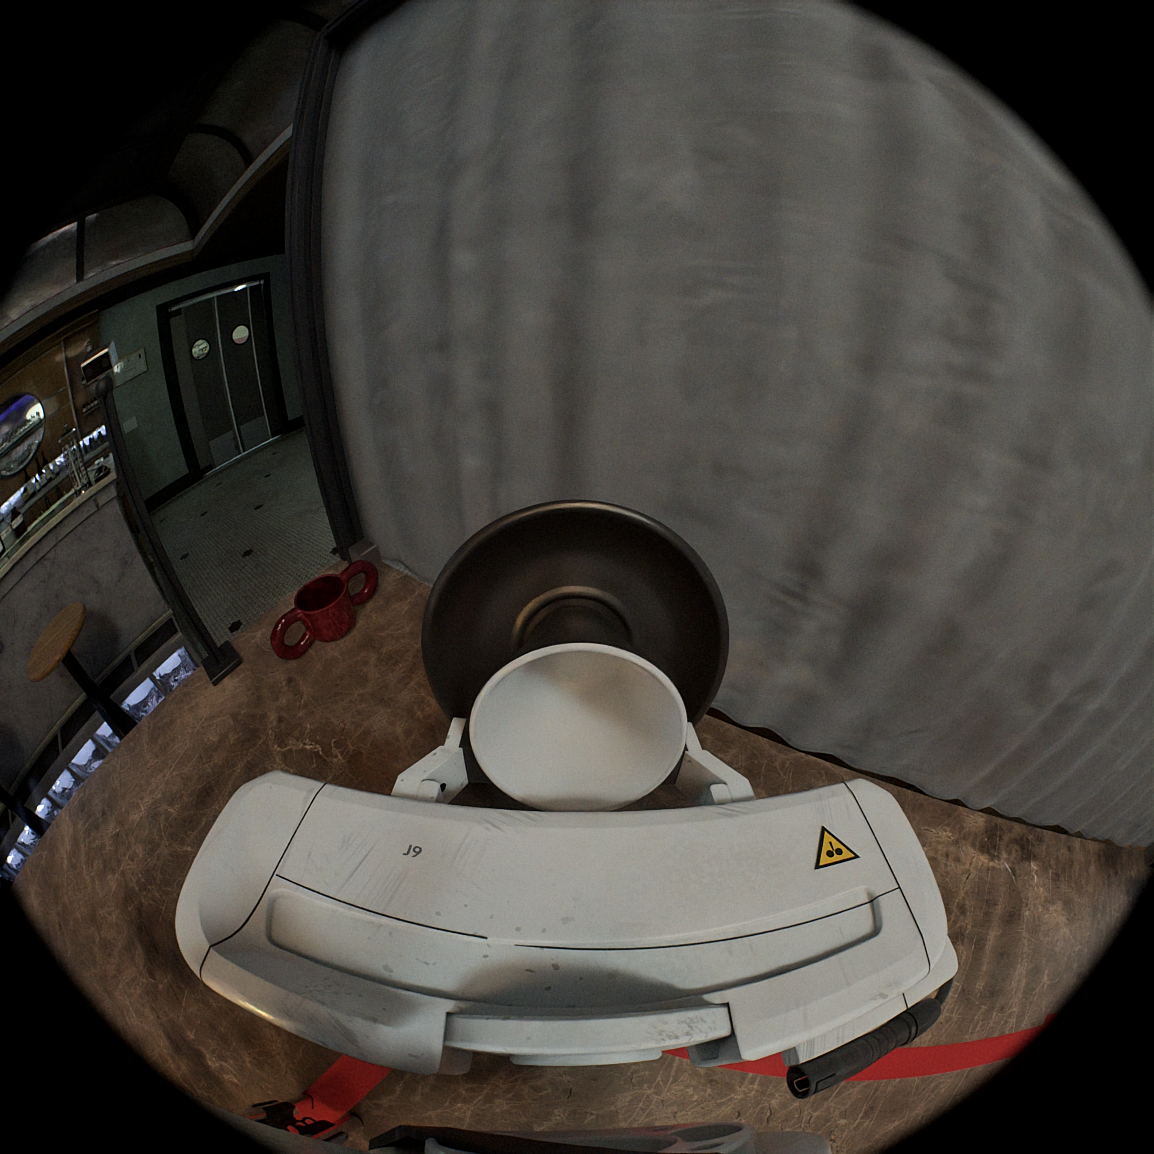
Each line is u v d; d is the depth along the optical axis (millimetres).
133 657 952
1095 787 144
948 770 292
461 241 272
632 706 144
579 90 143
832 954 51
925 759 311
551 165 204
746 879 74
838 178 124
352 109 185
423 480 482
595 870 78
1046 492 142
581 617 147
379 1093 97
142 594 1014
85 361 131
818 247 164
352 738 386
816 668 344
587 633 118
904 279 144
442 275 304
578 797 125
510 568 162
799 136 113
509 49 116
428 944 58
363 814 85
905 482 221
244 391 3149
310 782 90
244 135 669
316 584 504
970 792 287
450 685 167
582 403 316
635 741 134
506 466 395
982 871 214
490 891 71
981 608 215
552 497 400
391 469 506
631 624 169
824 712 351
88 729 647
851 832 81
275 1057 87
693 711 170
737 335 231
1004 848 222
